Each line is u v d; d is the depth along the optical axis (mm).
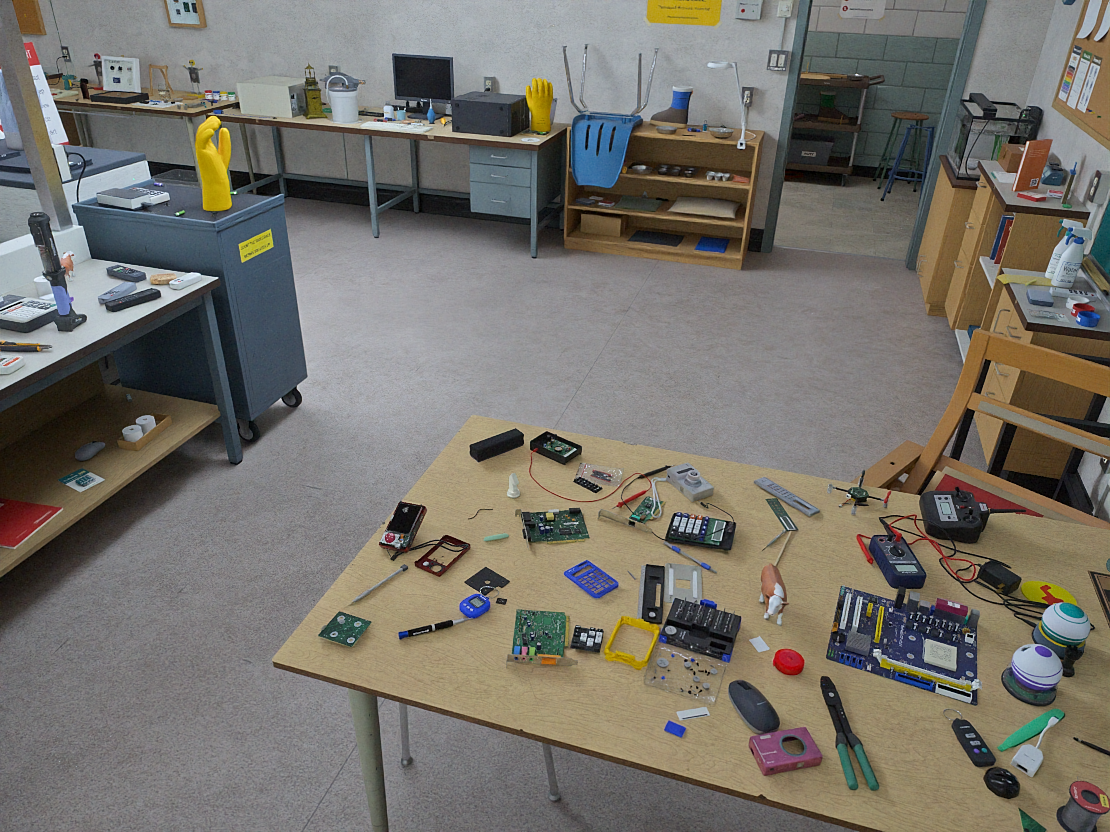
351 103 5406
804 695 1364
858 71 7265
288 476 3165
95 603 2540
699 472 1854
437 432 3476
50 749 2083
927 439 3528
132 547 2776
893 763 1254
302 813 1948
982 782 1229
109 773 2027
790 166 7325
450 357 4107
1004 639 1488
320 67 5996
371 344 4216
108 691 2246
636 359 4141
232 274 2992
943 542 1730
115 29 6349
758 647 1454
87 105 5864
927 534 1752
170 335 3165
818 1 7106
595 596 1547
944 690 1366
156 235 2957
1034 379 2956
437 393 3777
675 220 5722
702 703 1344
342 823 1928
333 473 3190
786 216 6447
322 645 1433
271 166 6508
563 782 2038
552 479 1897
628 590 1576
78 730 2134
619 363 4097
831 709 1332
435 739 2138
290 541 2824
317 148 6313
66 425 2990
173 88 6441
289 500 3030
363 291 4849
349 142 6209
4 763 2044
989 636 1493
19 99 2680
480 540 1696
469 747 2119
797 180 7473
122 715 2179
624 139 5106
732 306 4790
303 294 4784
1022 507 2128
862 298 4954
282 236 3242
